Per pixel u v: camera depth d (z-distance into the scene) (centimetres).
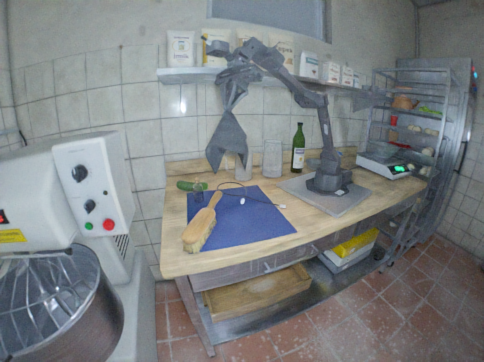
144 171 95.1
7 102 46.1
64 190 36.5
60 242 33.2
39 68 52.4
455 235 138.7
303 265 120.2
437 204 124.4
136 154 90.4
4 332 21.6
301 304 91.0
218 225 59.0
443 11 104.4
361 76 129.0
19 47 42.8
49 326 38.5
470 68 77.2
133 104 81.5
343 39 111.7
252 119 109.0
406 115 145.1
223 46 36.7
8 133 48.8
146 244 109.5
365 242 109.8
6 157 31.5
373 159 105.6
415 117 136.3
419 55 152.4
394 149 100.1
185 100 91.3
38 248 30.4
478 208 114.4
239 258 48.2
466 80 83.0
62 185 36.0
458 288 88.9
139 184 96.2
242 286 103.0
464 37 96.2
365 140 147.0
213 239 52.3
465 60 78.7
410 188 85.7
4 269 37.2
